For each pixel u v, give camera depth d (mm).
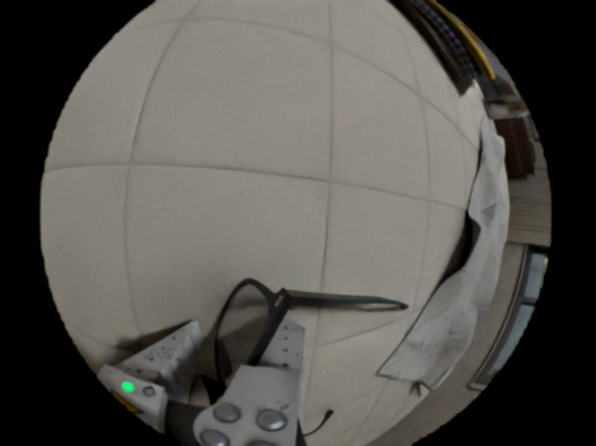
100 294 70
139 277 83
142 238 83
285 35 105
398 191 148
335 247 127
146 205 84
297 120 113
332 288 128
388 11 155
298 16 107
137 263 82
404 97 152
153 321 85
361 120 131
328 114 120
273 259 112
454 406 427
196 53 84
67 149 54
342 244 129
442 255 187
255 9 93
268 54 102
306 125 115
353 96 128
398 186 148
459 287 177
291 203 114
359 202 132
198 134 92
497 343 559
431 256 176
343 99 125
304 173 116
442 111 185
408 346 174
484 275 263
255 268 108
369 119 134
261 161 106
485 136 276
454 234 199
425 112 167
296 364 57
